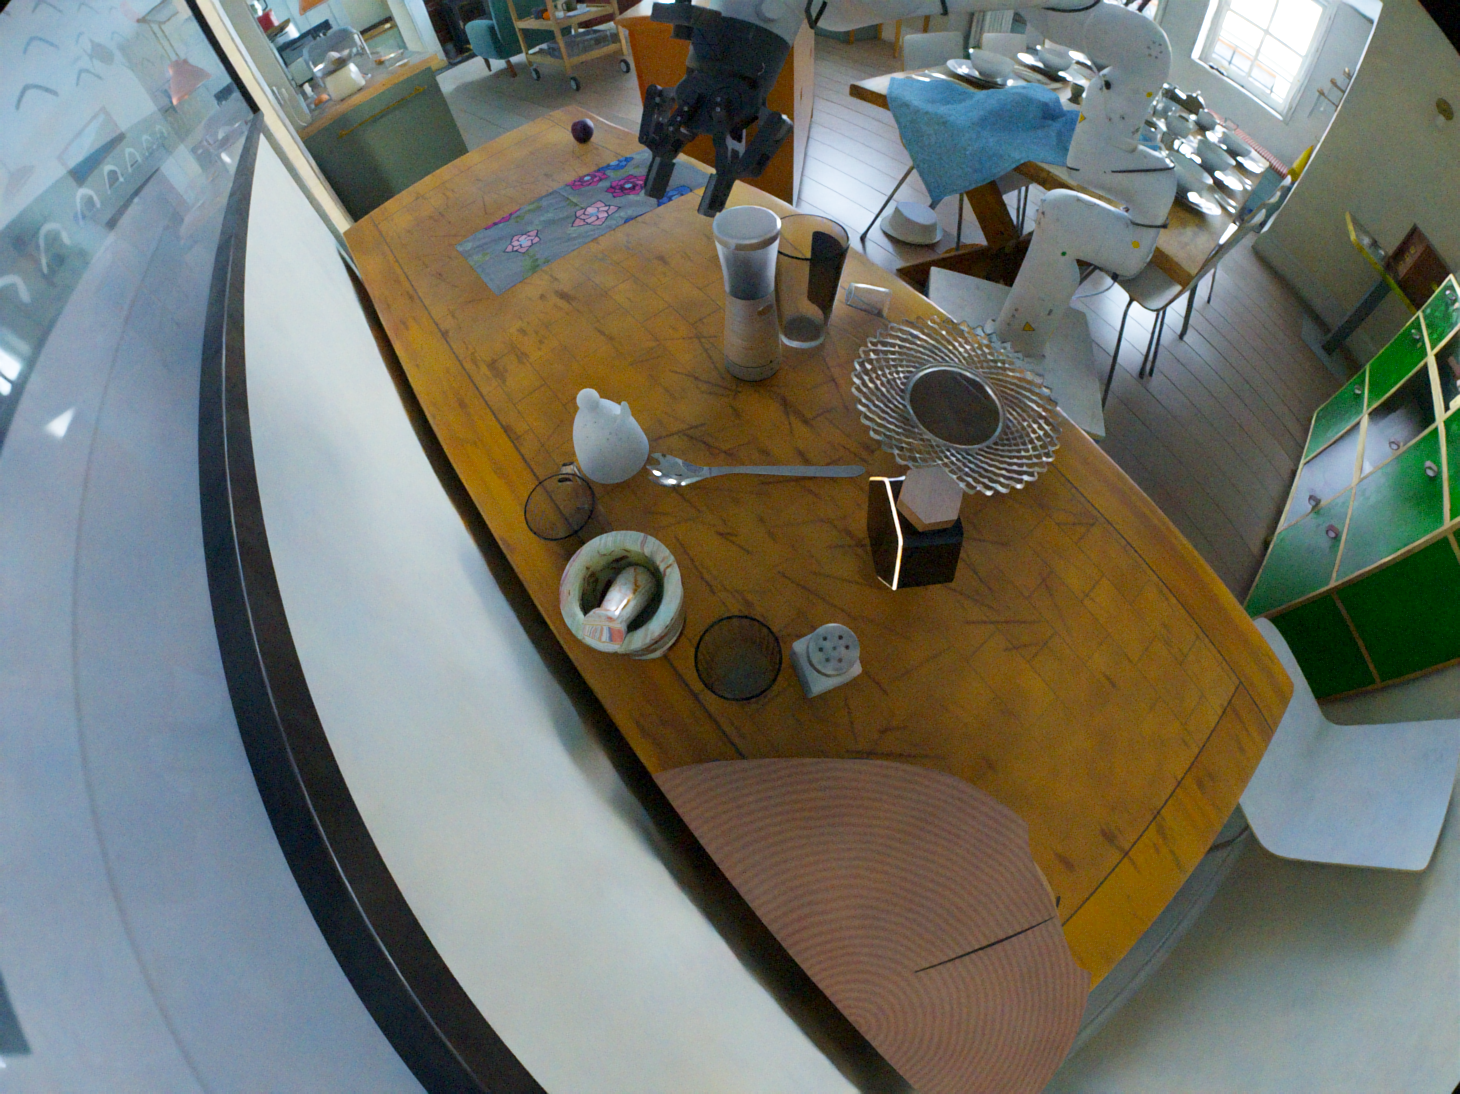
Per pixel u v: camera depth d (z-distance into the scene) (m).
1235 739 0.376
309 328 0.394
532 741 0.333
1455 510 0.309
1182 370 1.449
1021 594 0.476
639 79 1.187
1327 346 1.412
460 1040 0.070
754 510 0.531
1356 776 0.464
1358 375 0.968
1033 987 0.289
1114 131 0.370
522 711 0.356
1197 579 0.448
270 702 0.093
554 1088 0.107
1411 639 0.476
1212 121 0.913
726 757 0.453
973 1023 0.284
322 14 1.938
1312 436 1.212
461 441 0.590
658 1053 0.165
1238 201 0.784
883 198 1.843
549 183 0.803
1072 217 0.500
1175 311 1.556
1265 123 1.416
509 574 0.634
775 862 0.364
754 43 0.265
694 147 1.427
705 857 0.508
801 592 0.499
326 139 1.177
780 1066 0.233
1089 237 0.507
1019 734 0.426
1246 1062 0.298
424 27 3.119
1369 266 1.019
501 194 0.811
